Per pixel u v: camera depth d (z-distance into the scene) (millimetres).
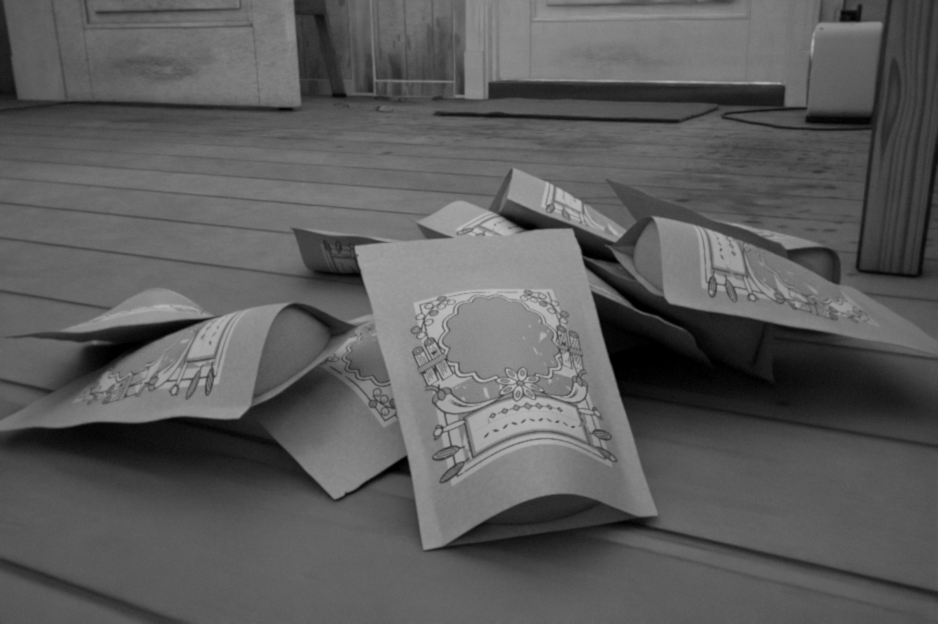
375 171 1420
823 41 1896
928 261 852
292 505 436
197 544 405
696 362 598
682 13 2475
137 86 2624
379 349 517
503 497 387
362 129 1986
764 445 490
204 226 1048
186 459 485
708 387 569
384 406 490
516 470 390
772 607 356
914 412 528
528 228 617
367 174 1393
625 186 734
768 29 2379
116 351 648
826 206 1107
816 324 495
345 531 413
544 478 385
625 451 435
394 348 466
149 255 919
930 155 764
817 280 534
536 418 407
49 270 868
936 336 653
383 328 475
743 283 499
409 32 2786
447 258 512
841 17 1900
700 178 1312
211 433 515
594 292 504
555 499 392
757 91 2377
